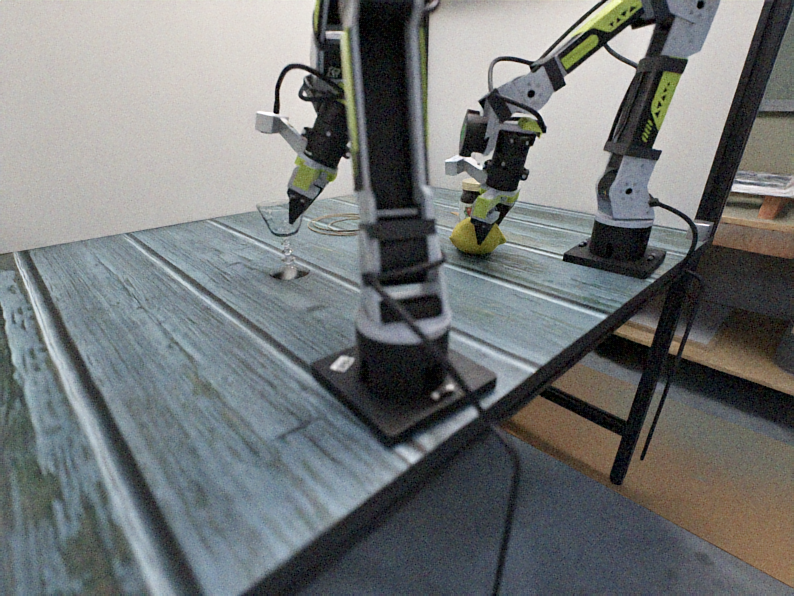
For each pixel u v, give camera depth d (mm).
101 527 294
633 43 939
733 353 1611
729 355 1599
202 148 1011
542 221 1046
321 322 568
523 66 1131
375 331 377
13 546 282
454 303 621
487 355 493
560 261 783
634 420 1171
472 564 1056
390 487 334
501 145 691
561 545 1100
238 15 972
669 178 967
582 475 1306
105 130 874
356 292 657
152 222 989
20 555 276
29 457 353
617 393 1667
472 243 783
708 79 865
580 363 1867
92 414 401
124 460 349
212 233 954
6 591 256
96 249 851
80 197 881
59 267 759
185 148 986
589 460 1356
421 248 383
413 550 1089
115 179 913
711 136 890
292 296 644
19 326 559
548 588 1003
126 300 632
